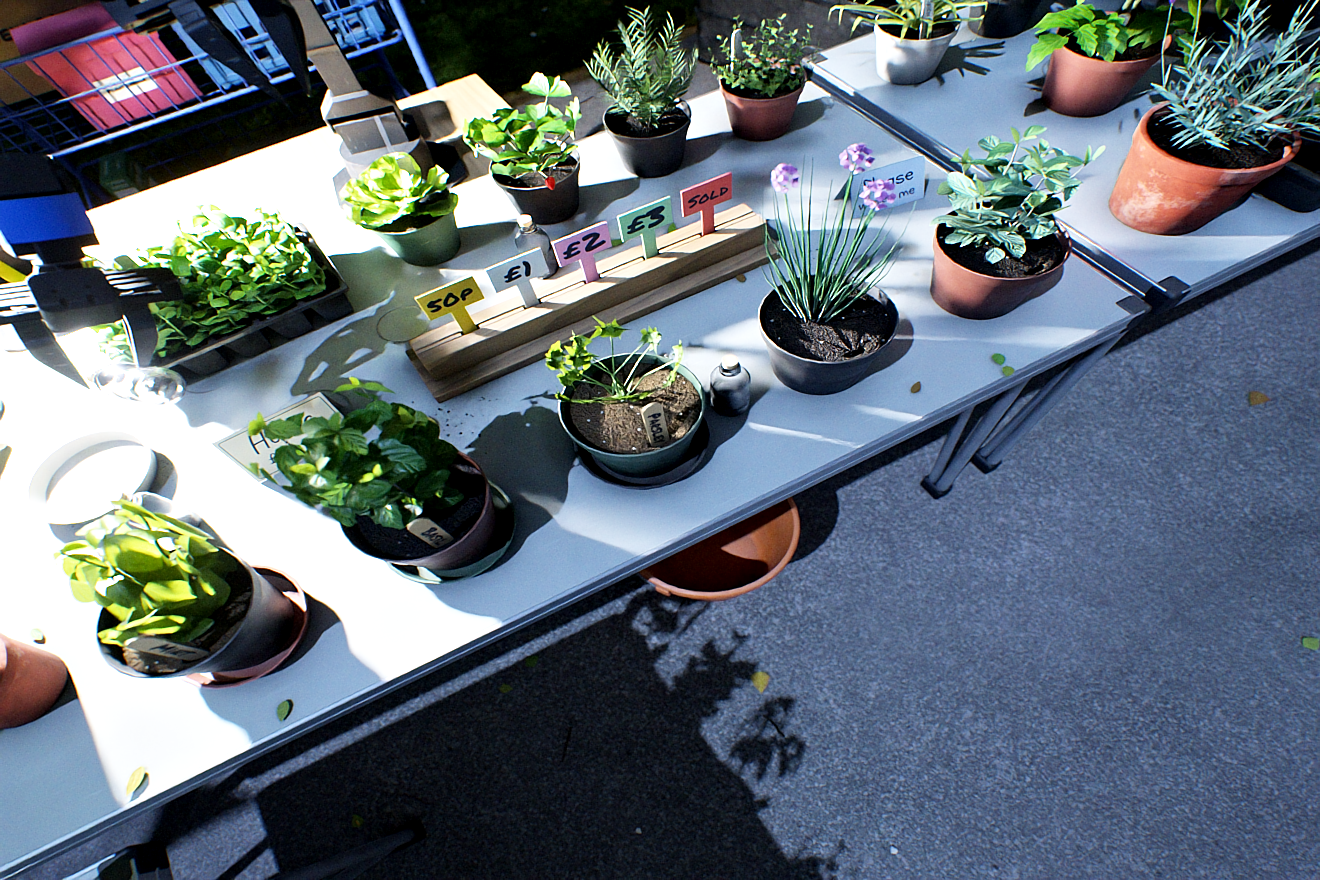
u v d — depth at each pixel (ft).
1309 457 4.634
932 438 4.930
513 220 3.180
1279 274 5.424
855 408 2.526
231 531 2.474
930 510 4.659
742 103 3.095
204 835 3.996
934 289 2.686
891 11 3.217
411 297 2.985
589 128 7.044
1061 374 3.823
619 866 3.757
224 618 1.988
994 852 3.655
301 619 2.274
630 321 2.817
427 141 3.963
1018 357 2.582
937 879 3.615
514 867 3.793
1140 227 2.826
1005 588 4.354
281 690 2.170
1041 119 3.251
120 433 2.673
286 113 7.631
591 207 3.182
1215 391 4.942
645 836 3.820
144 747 2.115
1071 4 3.705
